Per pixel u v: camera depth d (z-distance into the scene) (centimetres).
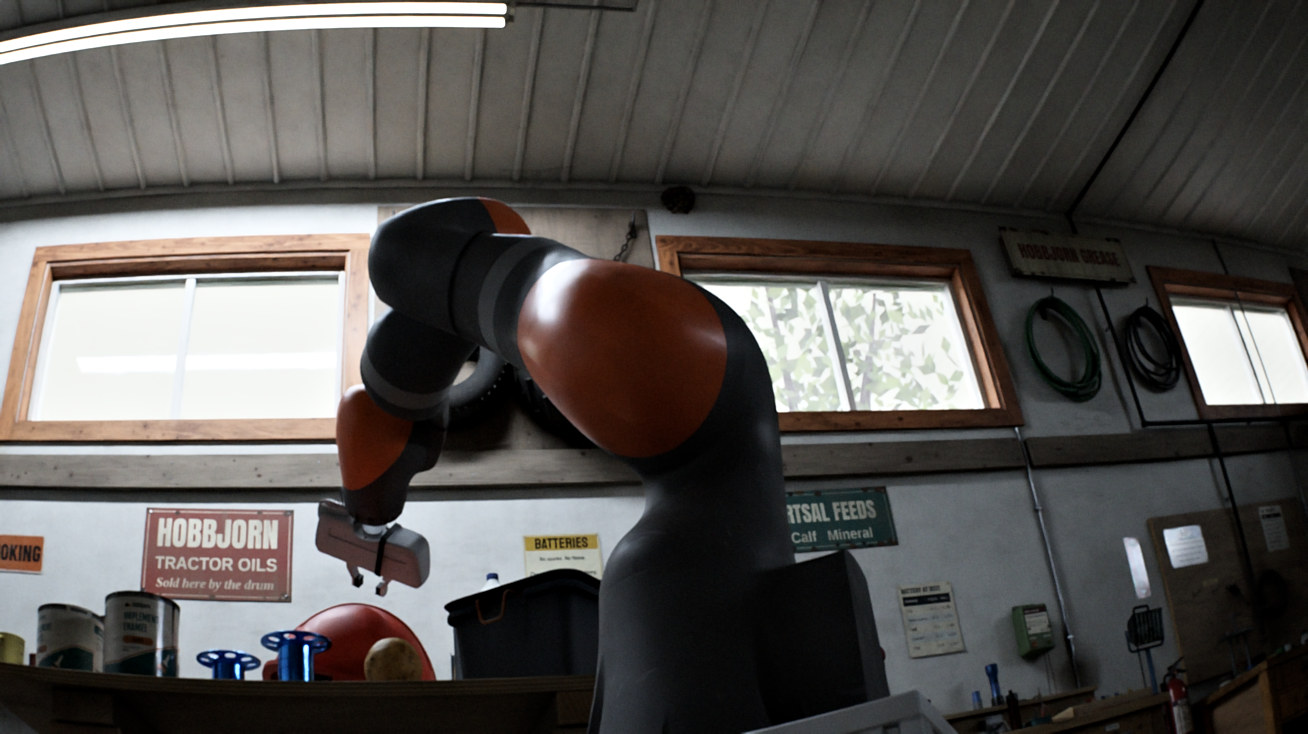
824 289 488.2
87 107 389.4
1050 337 488.7
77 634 117.5
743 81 436.2
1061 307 489.8
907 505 427.0
